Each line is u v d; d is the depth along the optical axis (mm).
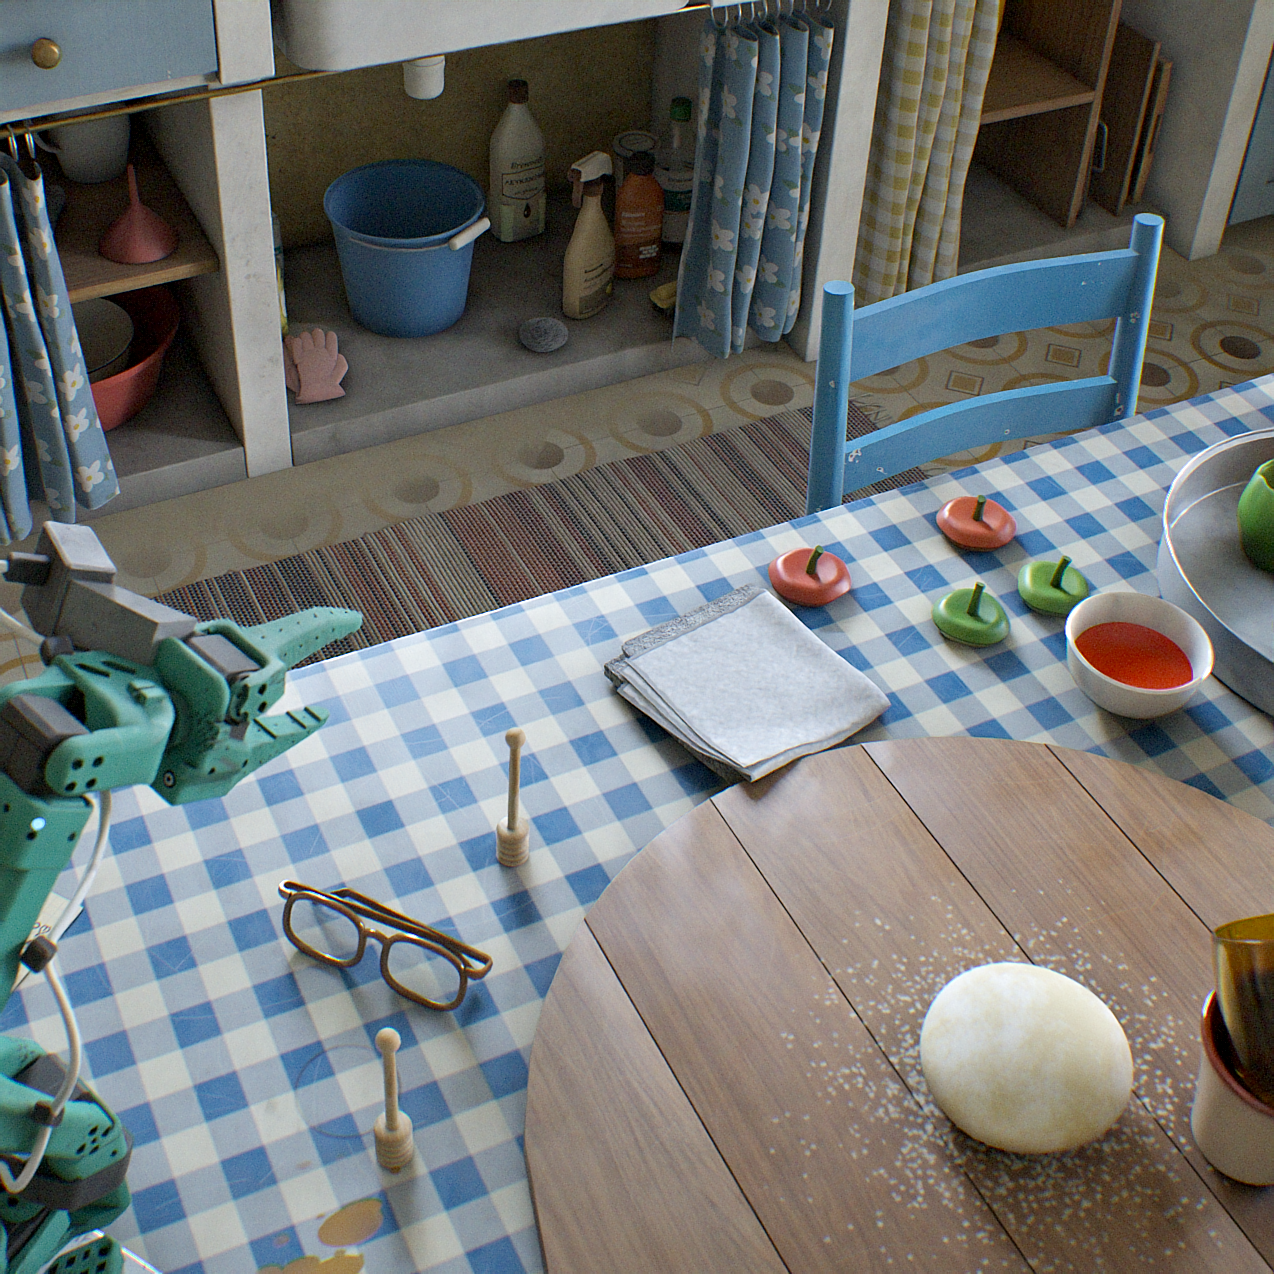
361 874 1075
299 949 1026
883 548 1326
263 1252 880
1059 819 1090
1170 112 3080
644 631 1250
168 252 2388
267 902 1056
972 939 1017
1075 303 1549
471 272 2936
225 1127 936
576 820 1112
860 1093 936
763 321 2767
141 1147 925
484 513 2528
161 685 736
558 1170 897
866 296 2845
